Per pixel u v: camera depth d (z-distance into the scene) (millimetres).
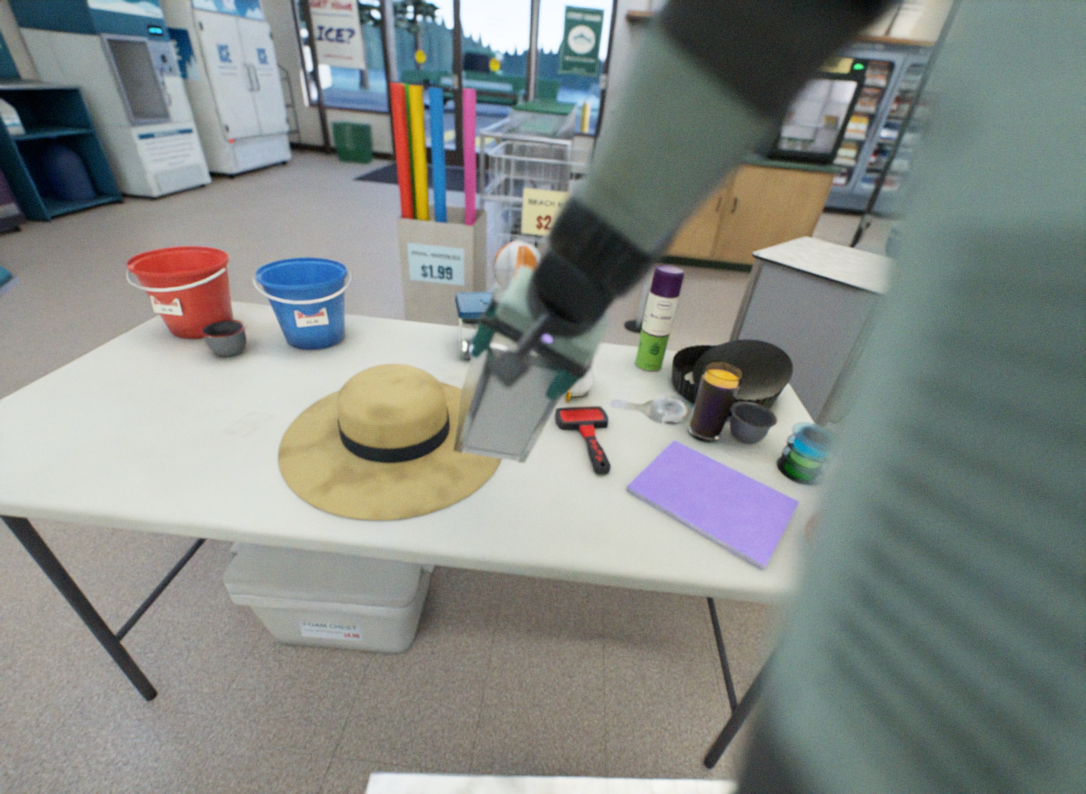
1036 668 54
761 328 1635
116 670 1178
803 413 1038
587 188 269
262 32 5595
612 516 743
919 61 5947
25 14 3781
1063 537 52
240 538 678
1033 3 56
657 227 259
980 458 61
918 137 69
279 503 706
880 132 6383
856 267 1535
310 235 4087
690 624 1415
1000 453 58
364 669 1231
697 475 823
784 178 3825
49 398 857
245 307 1222
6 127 3427
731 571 677
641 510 759
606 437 907
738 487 807
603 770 1096
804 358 1565
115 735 1069
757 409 941
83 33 3823
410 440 759
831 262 1558
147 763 1033
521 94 5531
